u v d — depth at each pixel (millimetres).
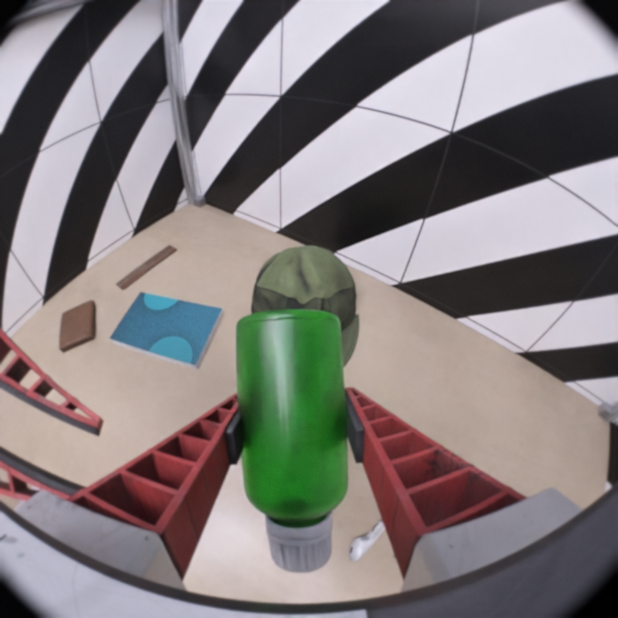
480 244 402
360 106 369
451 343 488
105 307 504
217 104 512
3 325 393
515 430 364
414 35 241
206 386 412
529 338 433
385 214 482
